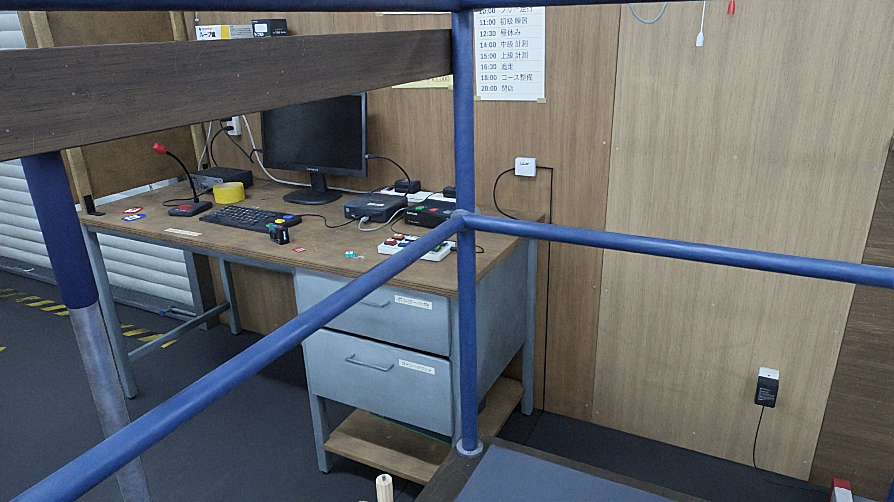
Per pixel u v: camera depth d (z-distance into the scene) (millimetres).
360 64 722
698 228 1592
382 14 1798
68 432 1987
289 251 1529
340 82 693
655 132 1559
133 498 564
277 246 1566
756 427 1705
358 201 1781
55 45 1745
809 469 1676
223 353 2444
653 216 1636
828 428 1614
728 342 1659
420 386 1450
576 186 1708
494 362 1655
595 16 1530
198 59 514
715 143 1502
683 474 1734
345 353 1531
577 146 1667
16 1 358
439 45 892
